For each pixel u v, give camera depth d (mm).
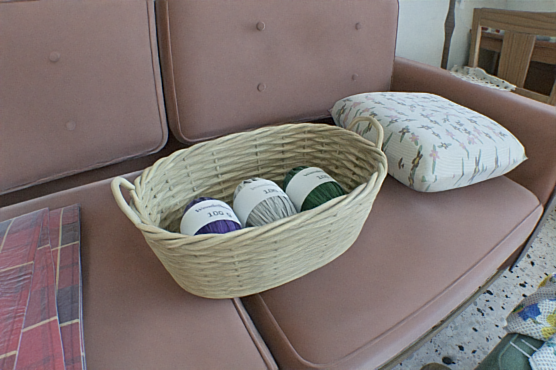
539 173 565
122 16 483
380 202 527
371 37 775
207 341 309
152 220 364
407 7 1148
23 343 246
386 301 357
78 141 551
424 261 405
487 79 731
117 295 348
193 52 585
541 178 565
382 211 502
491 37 1262
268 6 610
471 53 1090
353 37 741
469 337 701
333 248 369
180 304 346
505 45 944
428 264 401
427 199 550
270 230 282
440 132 495
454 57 1454
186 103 636
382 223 472
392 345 336
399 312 347
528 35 853
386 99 632
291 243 317
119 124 585
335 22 692
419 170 459
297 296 370
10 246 358
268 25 633
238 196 412
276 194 393
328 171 501
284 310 356
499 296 808
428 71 822
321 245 342
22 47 412
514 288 826
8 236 375
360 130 602
